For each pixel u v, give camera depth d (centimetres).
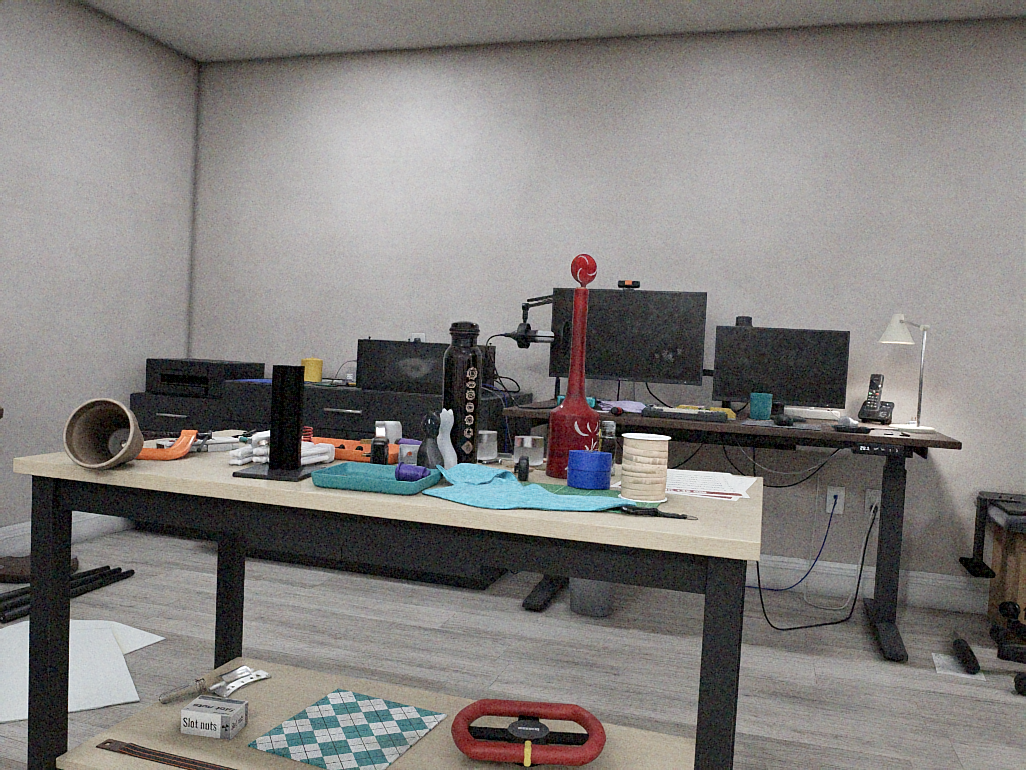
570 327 338.2
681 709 228.1
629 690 239.4
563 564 115.4
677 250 362.1
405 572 339.5
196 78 428.2
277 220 418.5
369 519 123.8
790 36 346.5
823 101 343.4
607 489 138.5
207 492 127.6
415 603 309.4
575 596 307.0
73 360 363.1
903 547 338.9
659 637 285.6
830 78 342.4
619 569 113.2
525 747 142.0
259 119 420.1
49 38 339.9
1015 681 249.3
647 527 109.9
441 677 241.9
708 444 360.4
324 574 340.9
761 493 142.2
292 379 135.6
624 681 245.8
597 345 335.2
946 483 333.7
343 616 290.6
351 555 339.7
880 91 337.1
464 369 149.9
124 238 387.6
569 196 375.3
